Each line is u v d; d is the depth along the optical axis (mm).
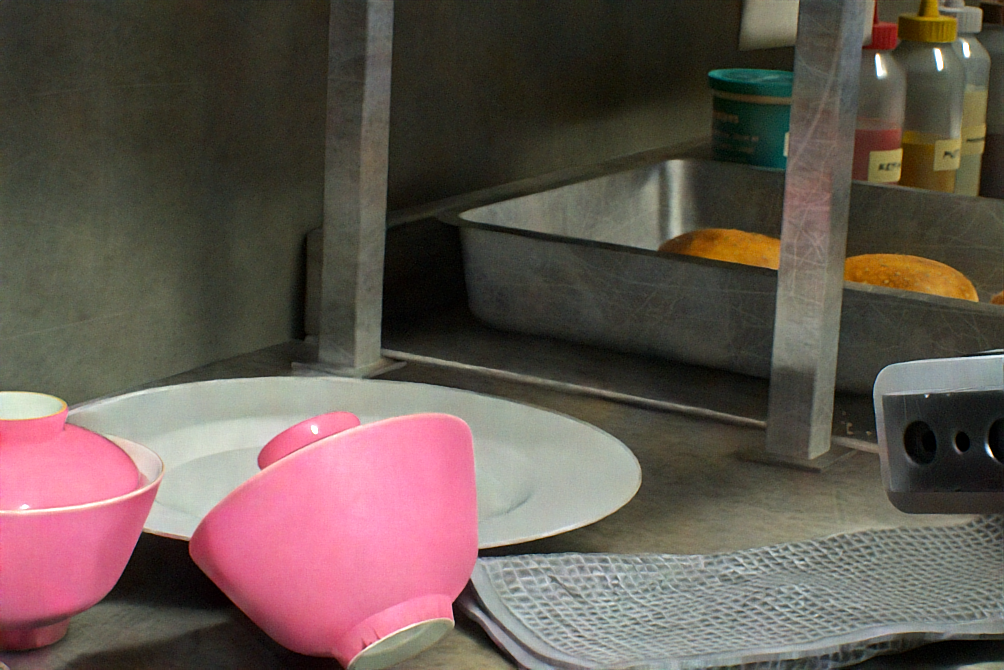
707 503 1126
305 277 1409
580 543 1060
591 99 1673
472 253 1428
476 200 1518
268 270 1376
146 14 1249
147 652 909
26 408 920
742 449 1206
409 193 1491
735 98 1675
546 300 1410
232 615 952
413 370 1340
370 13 1283
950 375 354
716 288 1349
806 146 1168
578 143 1666
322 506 854
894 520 1114
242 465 1124
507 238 1411
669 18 1755
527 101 1598
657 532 1080
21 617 883
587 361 1379
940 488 348
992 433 340
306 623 867
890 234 1607
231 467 1120
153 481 897
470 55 1527
